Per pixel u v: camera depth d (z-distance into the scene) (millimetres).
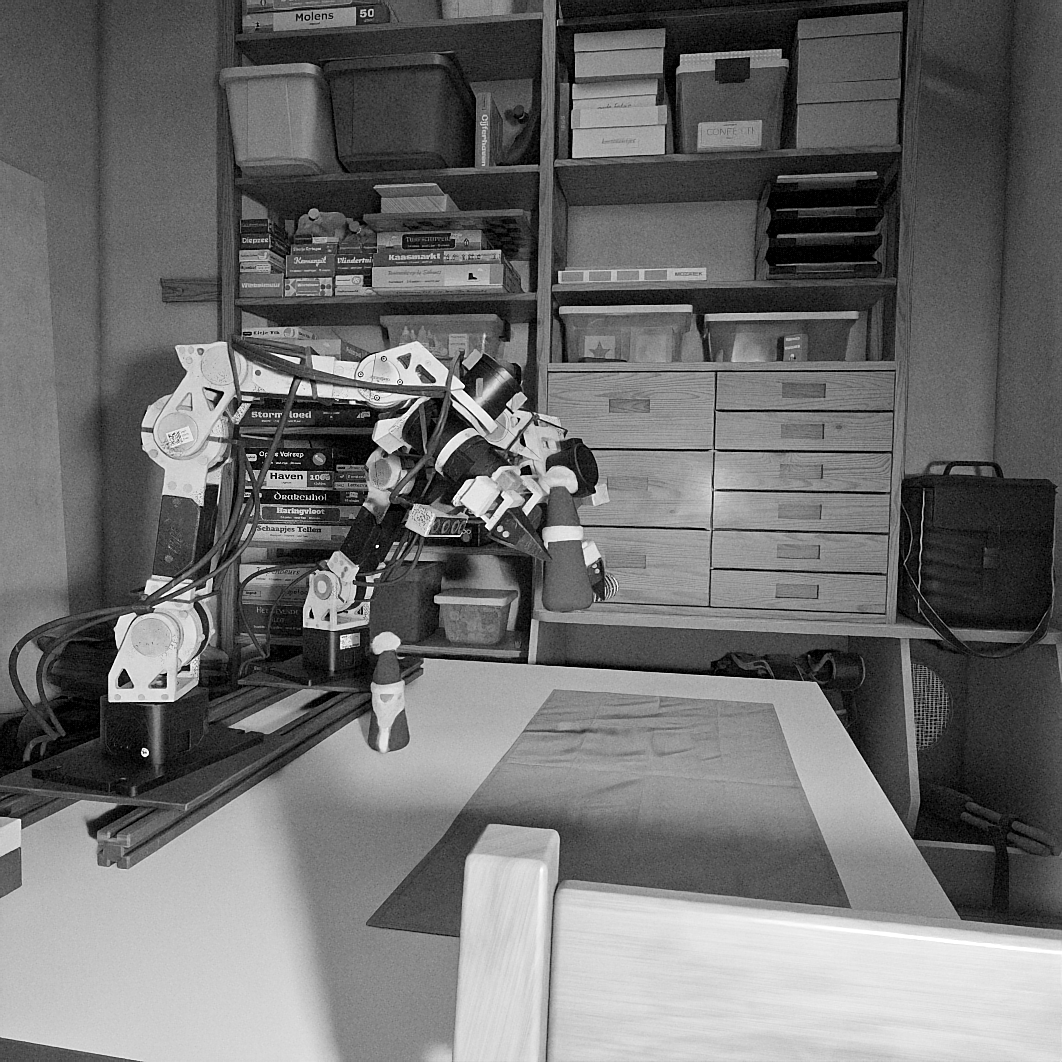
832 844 755
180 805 727
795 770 952
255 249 2269
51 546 2352
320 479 2255
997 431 2236
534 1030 280
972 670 2233
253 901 633
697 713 1188
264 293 2264
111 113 2637
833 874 694
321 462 2254
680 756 994
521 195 2287
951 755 2299
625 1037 290
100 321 2674
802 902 645
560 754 993
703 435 1873
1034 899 1730
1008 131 2216
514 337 2461
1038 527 1722
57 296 2485
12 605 2206
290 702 1209
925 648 2298
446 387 800
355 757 971
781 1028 282
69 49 2507
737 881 677
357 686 1161
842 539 1835
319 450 2253
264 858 705
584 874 685
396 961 556
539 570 1946
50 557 2346
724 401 1862
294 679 1178
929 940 278
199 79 2584
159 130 2613
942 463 2284
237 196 2263
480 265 2085
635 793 869
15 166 2315
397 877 676
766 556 1862
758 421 1852
